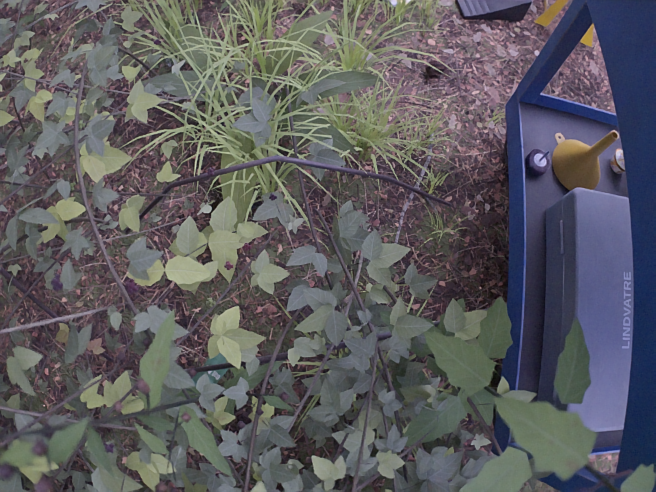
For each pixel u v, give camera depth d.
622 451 0.349
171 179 0.573
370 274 0.609
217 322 0.513
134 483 0.355
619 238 0.654
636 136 0.404
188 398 0.443
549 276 0.740
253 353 0.535
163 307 0.685
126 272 0.851
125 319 0.828
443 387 0.832
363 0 1.054
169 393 0.375
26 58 0.574
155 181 0.897
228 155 0.819
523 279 0.719
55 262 0.584
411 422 0.460
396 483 0.498
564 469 0.197
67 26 1.019
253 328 0.827
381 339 0.617
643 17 0.362
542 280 0.758
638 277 0.389
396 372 0.630
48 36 1.014
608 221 0.661
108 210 0.882
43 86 0.968
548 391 0.666
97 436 0.244
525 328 0.737
